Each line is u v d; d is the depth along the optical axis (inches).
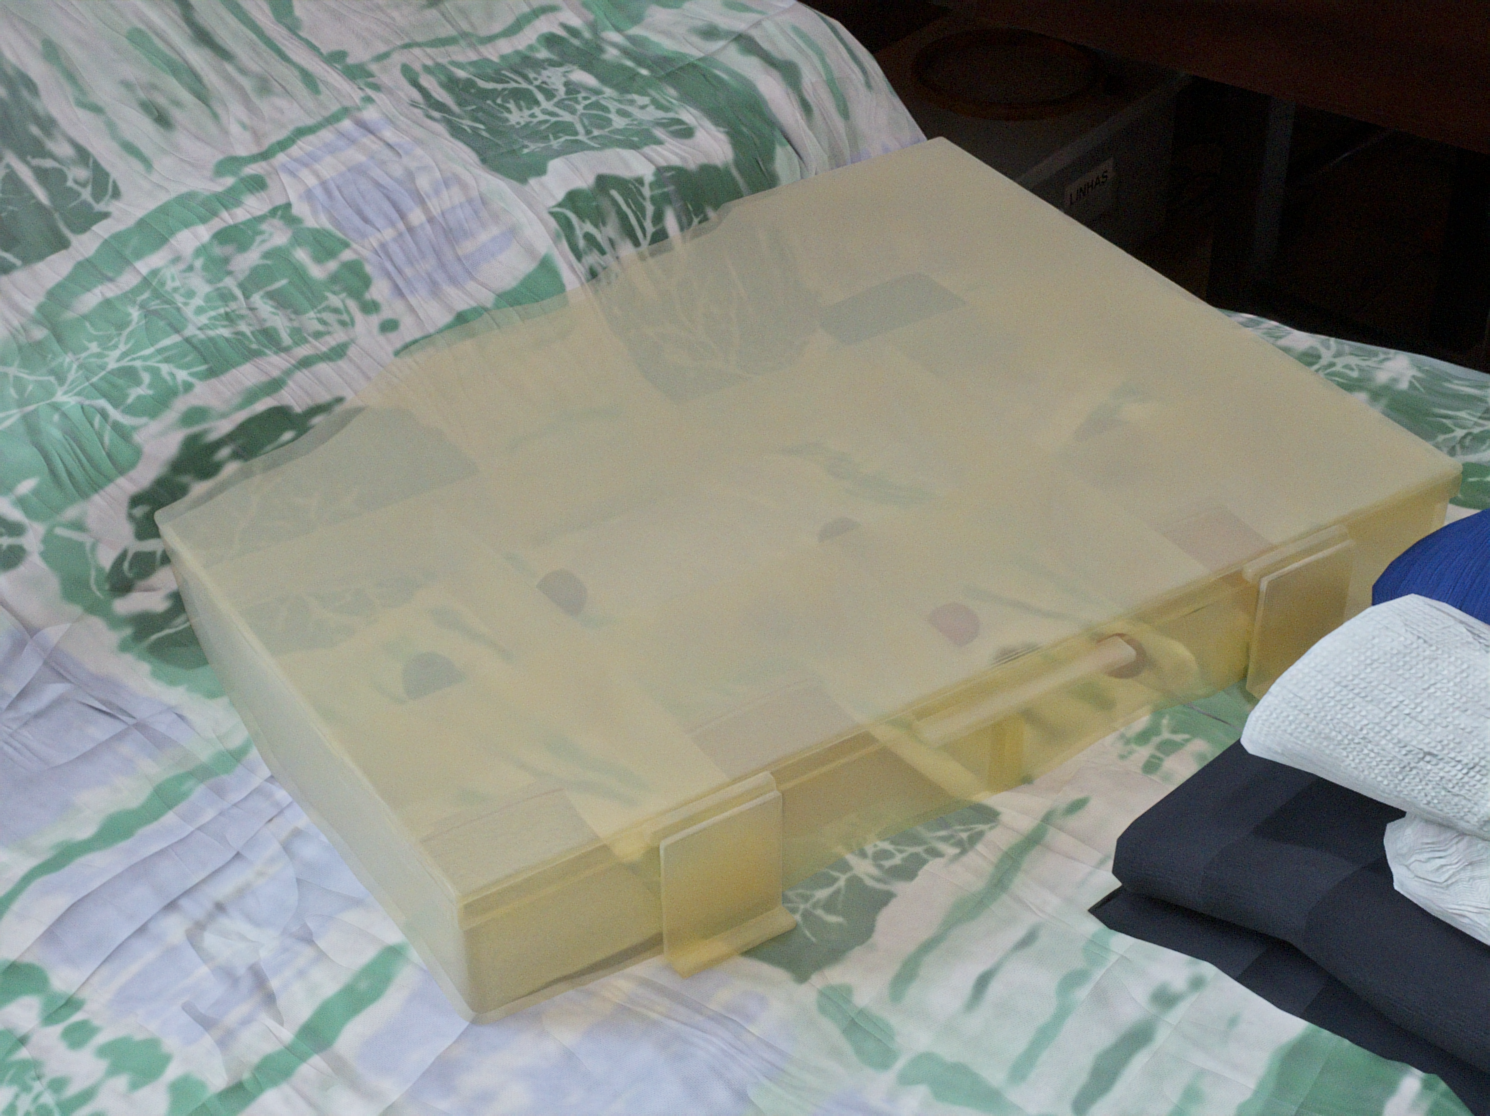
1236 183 69.14
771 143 30.32
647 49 31.11
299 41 29.19
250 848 22.80
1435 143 94.49
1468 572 21.10
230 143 27.61
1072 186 68.27
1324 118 96.88
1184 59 56.17
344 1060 20.53
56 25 27.59
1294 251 88.92
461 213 27.95
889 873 22.33
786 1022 20.85
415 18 30.41
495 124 29.66
